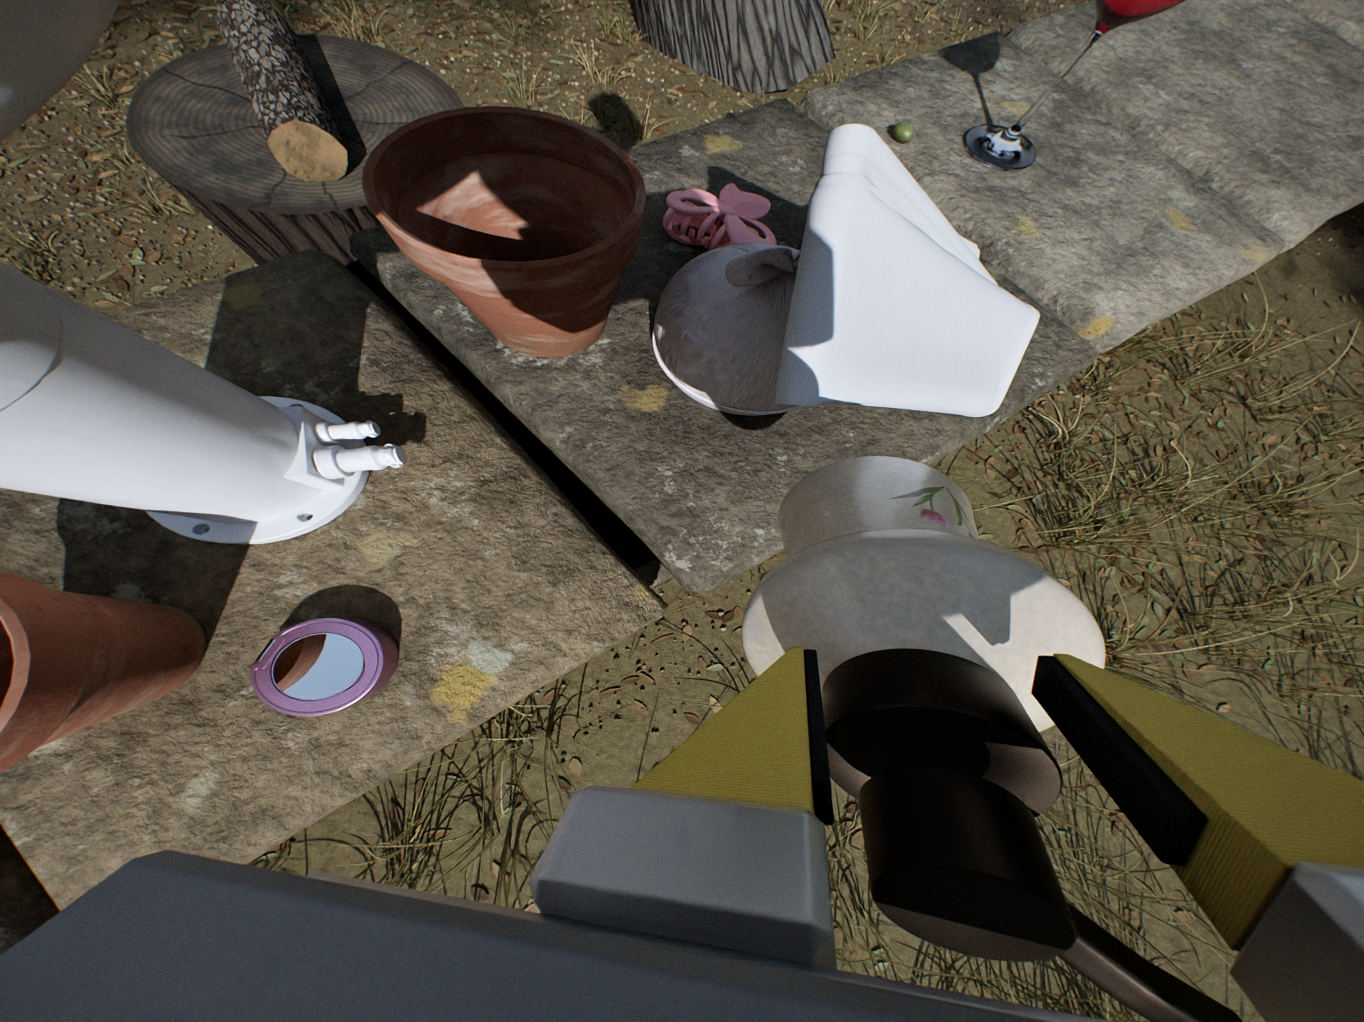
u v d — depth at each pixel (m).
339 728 0.259
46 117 1.148
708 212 0.346
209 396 0.202
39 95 0.063
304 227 0.673
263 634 0.267
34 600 0.181
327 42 0.742
